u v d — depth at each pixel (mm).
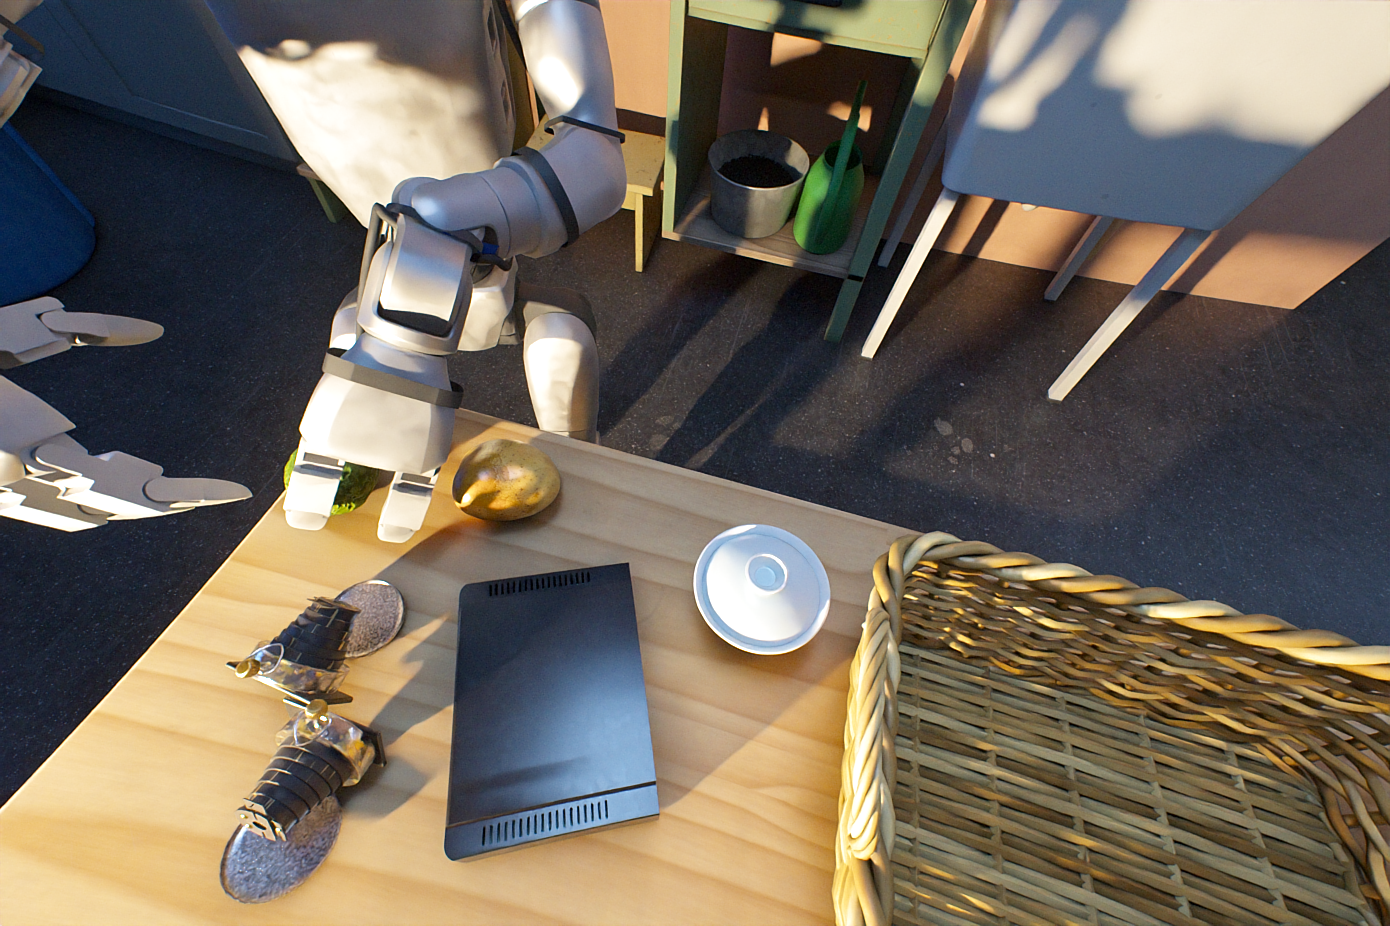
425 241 397
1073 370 1624
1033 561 394
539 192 453
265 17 492
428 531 516
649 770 397
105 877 390
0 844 399
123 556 1322
